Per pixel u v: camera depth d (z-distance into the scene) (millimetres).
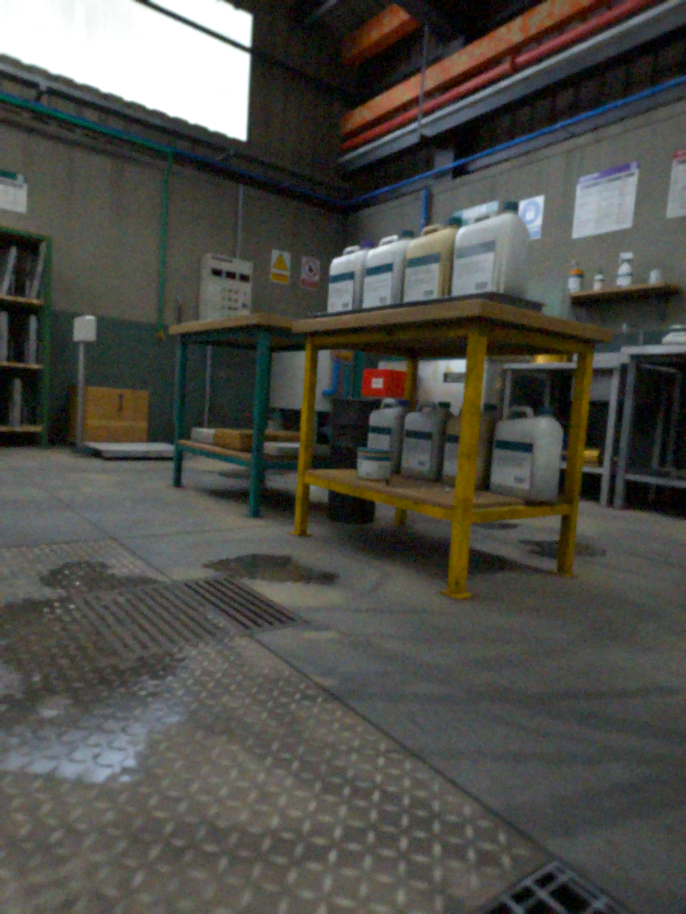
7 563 1627
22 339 4591
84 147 4809
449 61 5003
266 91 5972
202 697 977
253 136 5907
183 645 1169
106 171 4920
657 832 734
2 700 931
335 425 2456
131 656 1107
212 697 981
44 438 4428
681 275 3694
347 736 892
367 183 6458
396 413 2217
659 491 3785
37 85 4516
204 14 5514
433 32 5125
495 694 1053
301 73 6000
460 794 779
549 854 687
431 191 5353
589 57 4014
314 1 5758
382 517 2638
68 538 1921
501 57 4676
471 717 969
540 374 4252
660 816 764
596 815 756
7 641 1144
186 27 5431
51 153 4678
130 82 5219
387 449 2045
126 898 591
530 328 1642
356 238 6199
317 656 1157
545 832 718
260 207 5752
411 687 1057
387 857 664
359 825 707
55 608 1325
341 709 970
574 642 1323
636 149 3921
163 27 5315
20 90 4737
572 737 932
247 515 2450
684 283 3680
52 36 4855
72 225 4812
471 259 1630
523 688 1084
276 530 2231
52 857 636
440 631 1331
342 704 986
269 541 2054
